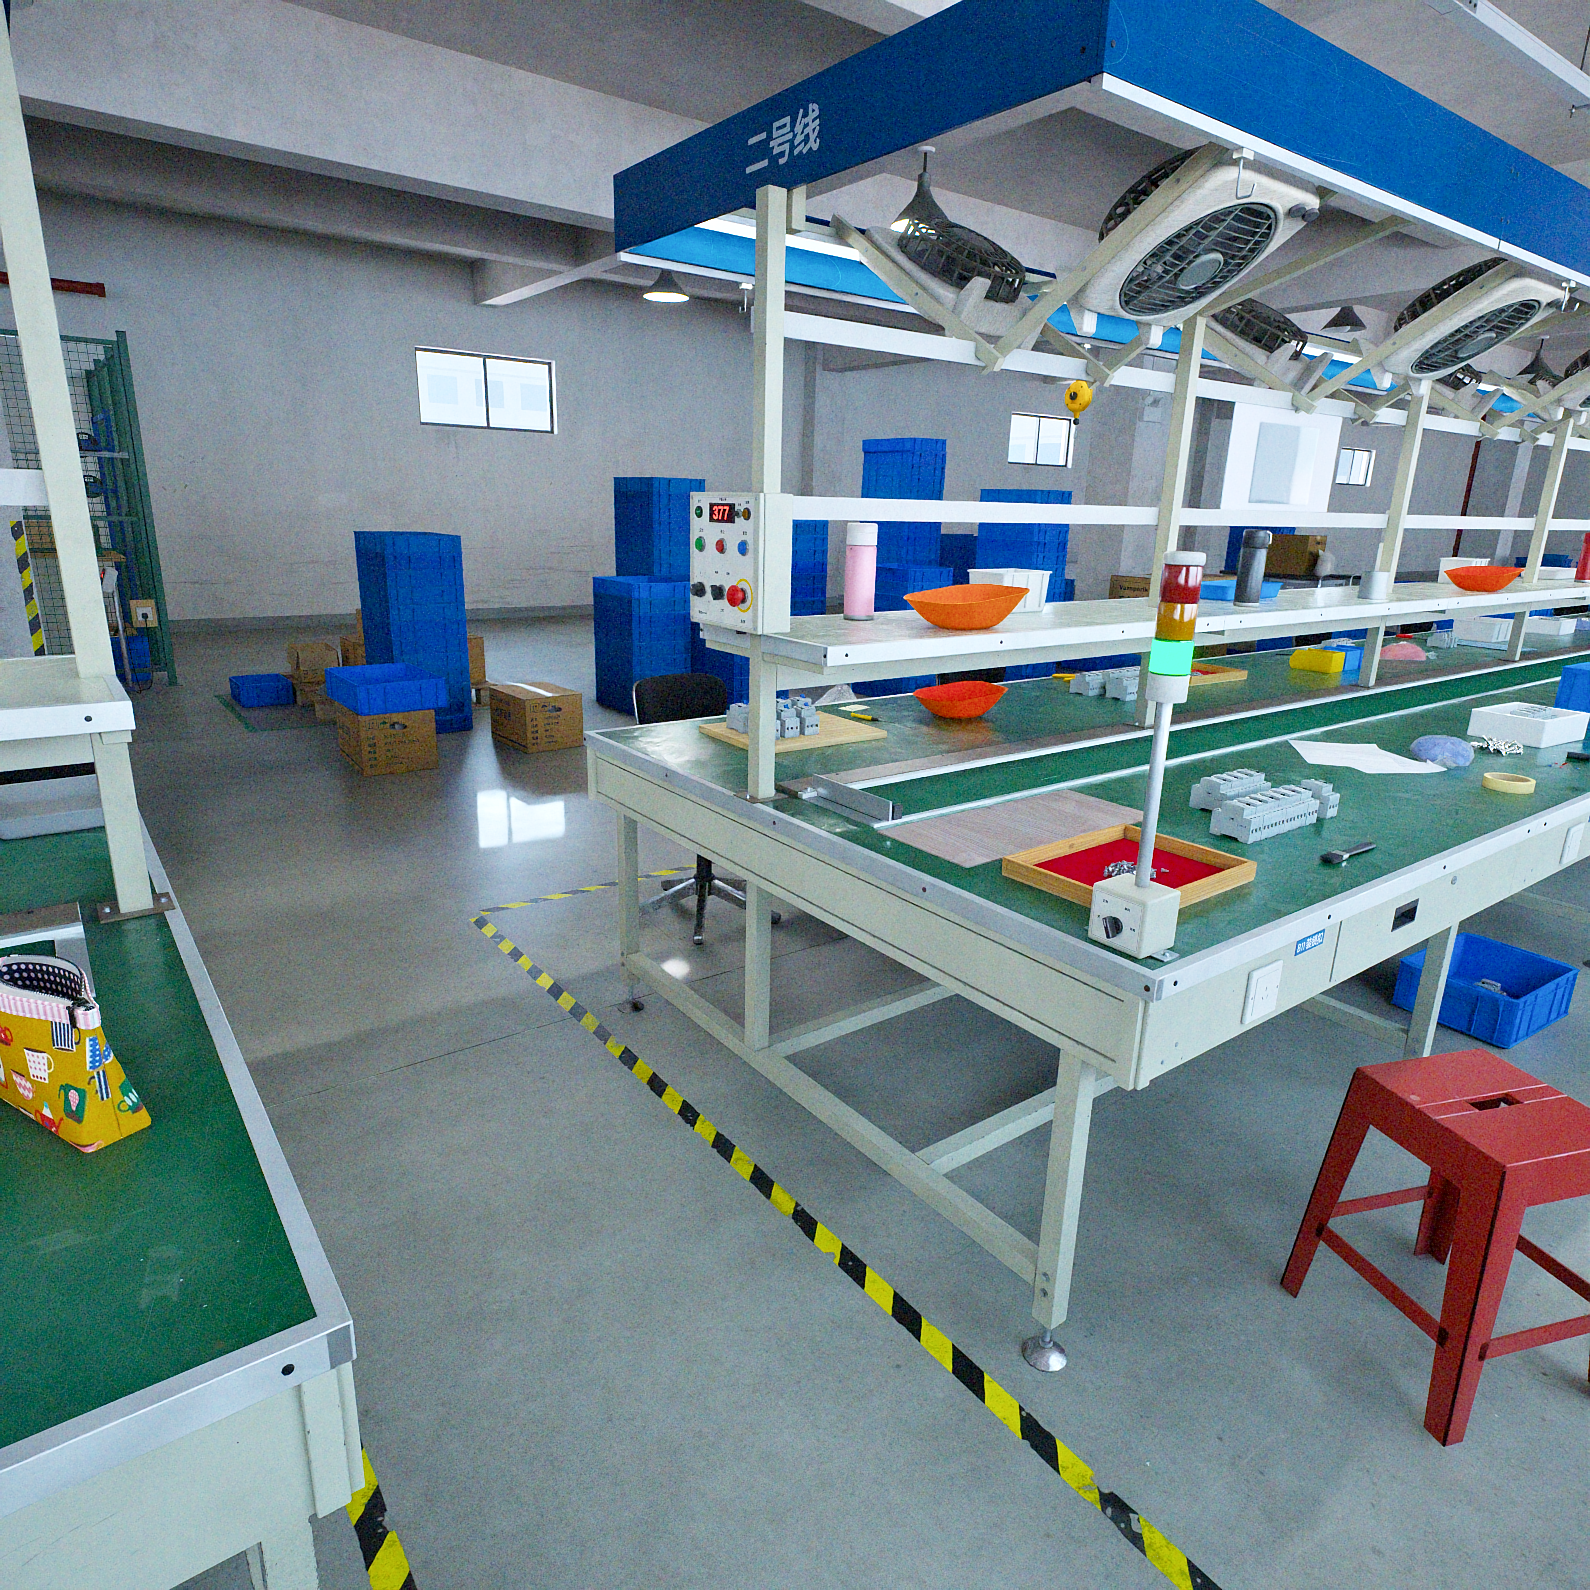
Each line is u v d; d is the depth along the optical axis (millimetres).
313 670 6544
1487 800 2235
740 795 2102
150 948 1345
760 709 2031
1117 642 2678
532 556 11475
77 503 1304
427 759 5090
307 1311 759
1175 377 2622
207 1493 736
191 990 1236
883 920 1788
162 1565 729
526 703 5392
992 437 15284
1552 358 14110
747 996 2232
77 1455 656
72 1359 714
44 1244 820
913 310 2811
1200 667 3939
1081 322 2088
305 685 6448
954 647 2021
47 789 1945
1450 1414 1525
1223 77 1418
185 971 1284
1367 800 2209
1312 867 1778
